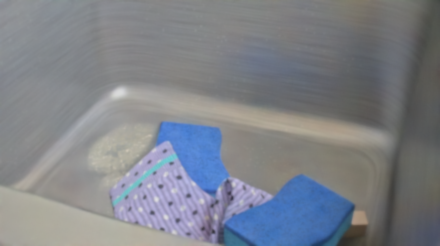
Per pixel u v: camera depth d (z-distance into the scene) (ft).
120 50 2.234
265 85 2.121
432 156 1.104
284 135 2.111
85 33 2.103
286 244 1.432
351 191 1.842
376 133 2.020
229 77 2.157
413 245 1.050
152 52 2.221
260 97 2.151
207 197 1.690
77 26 2.048
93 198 1.796
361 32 1.903
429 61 1.558
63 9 1.943
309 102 2.091
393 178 1.777
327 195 1.599
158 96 2.288
